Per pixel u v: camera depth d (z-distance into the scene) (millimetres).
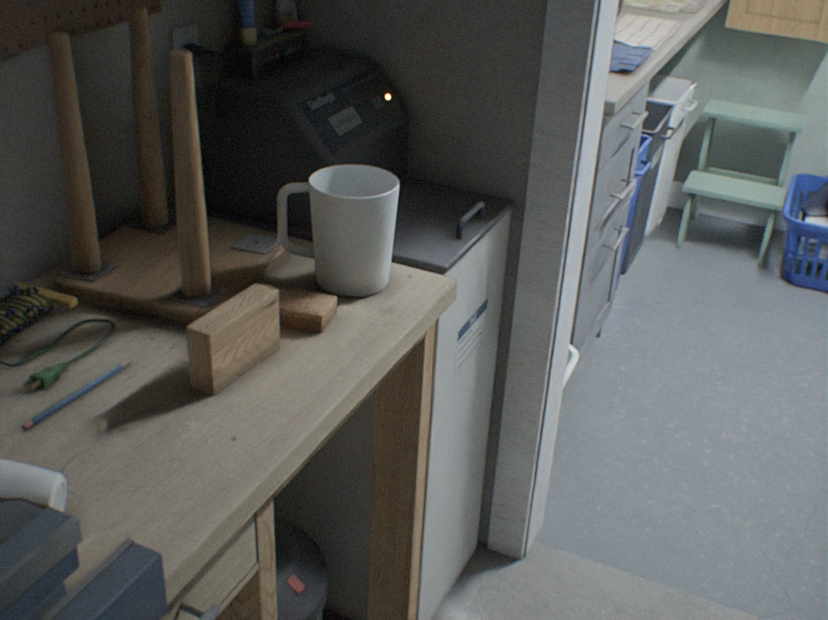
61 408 1165
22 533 784
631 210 3244
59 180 1466
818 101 3711
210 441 1124
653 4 3323
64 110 1291
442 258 1587
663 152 3653
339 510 1911
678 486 2484
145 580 761
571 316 2029
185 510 1018
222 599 1116
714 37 3774
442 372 1694
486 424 2056
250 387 1225
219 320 1192
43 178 1434
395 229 1678
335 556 1975
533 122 1768
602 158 2406
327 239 1402
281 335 1341
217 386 1204
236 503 1032
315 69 1723
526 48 1714
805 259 3447
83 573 931
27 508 924
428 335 1543
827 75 3657
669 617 2088
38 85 1379
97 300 1381
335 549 1966
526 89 1747
